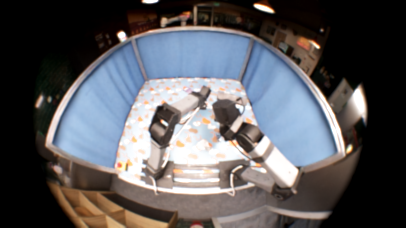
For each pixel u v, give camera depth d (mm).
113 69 526
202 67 1002
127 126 715
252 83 830
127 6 1466
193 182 481
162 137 296
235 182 465
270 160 180
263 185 228
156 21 4112
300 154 281
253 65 792
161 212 773
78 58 617
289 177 134
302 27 1364
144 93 953
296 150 321
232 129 262
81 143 244
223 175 489
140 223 427
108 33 1414
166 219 612
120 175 467
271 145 201
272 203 713
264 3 488
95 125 390
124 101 720
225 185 458
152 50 802
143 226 408
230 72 1048
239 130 293
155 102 878
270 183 209
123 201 701
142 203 878
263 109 679
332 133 108
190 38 738
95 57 1032
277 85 498
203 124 756
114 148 549
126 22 1931
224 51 830
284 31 2633
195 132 716
